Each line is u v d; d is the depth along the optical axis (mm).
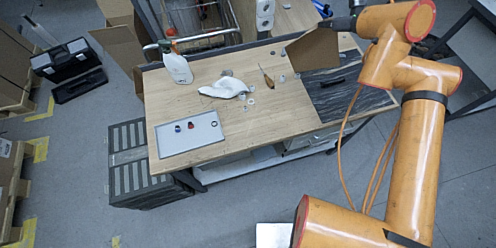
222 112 1034
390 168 1815
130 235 1597
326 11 2529
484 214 1654
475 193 1723
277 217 1649
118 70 2295
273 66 1160
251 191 1735
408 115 450
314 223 365
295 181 1769
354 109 1037
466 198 1706
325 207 390
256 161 1610
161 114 1030
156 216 1654
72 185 1760
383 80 473
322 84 1082
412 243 353
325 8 2510
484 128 1978
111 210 1674
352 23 563
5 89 1841
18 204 1696
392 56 455
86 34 2539
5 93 1832
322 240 355
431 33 2529
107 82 2216
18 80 1980
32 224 1632
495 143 1912
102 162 1846
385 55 460
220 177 1568
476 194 1719
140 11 1663
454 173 1795
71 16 2681
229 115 1027
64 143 1925
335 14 2683
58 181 1775
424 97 438
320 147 1669
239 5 1371
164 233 1602
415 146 416
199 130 988
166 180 1294
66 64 2081
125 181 1288
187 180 1259
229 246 1563
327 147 1669
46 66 2006
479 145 1904
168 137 973
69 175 1797
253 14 1076
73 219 1647
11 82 1889
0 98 1838
